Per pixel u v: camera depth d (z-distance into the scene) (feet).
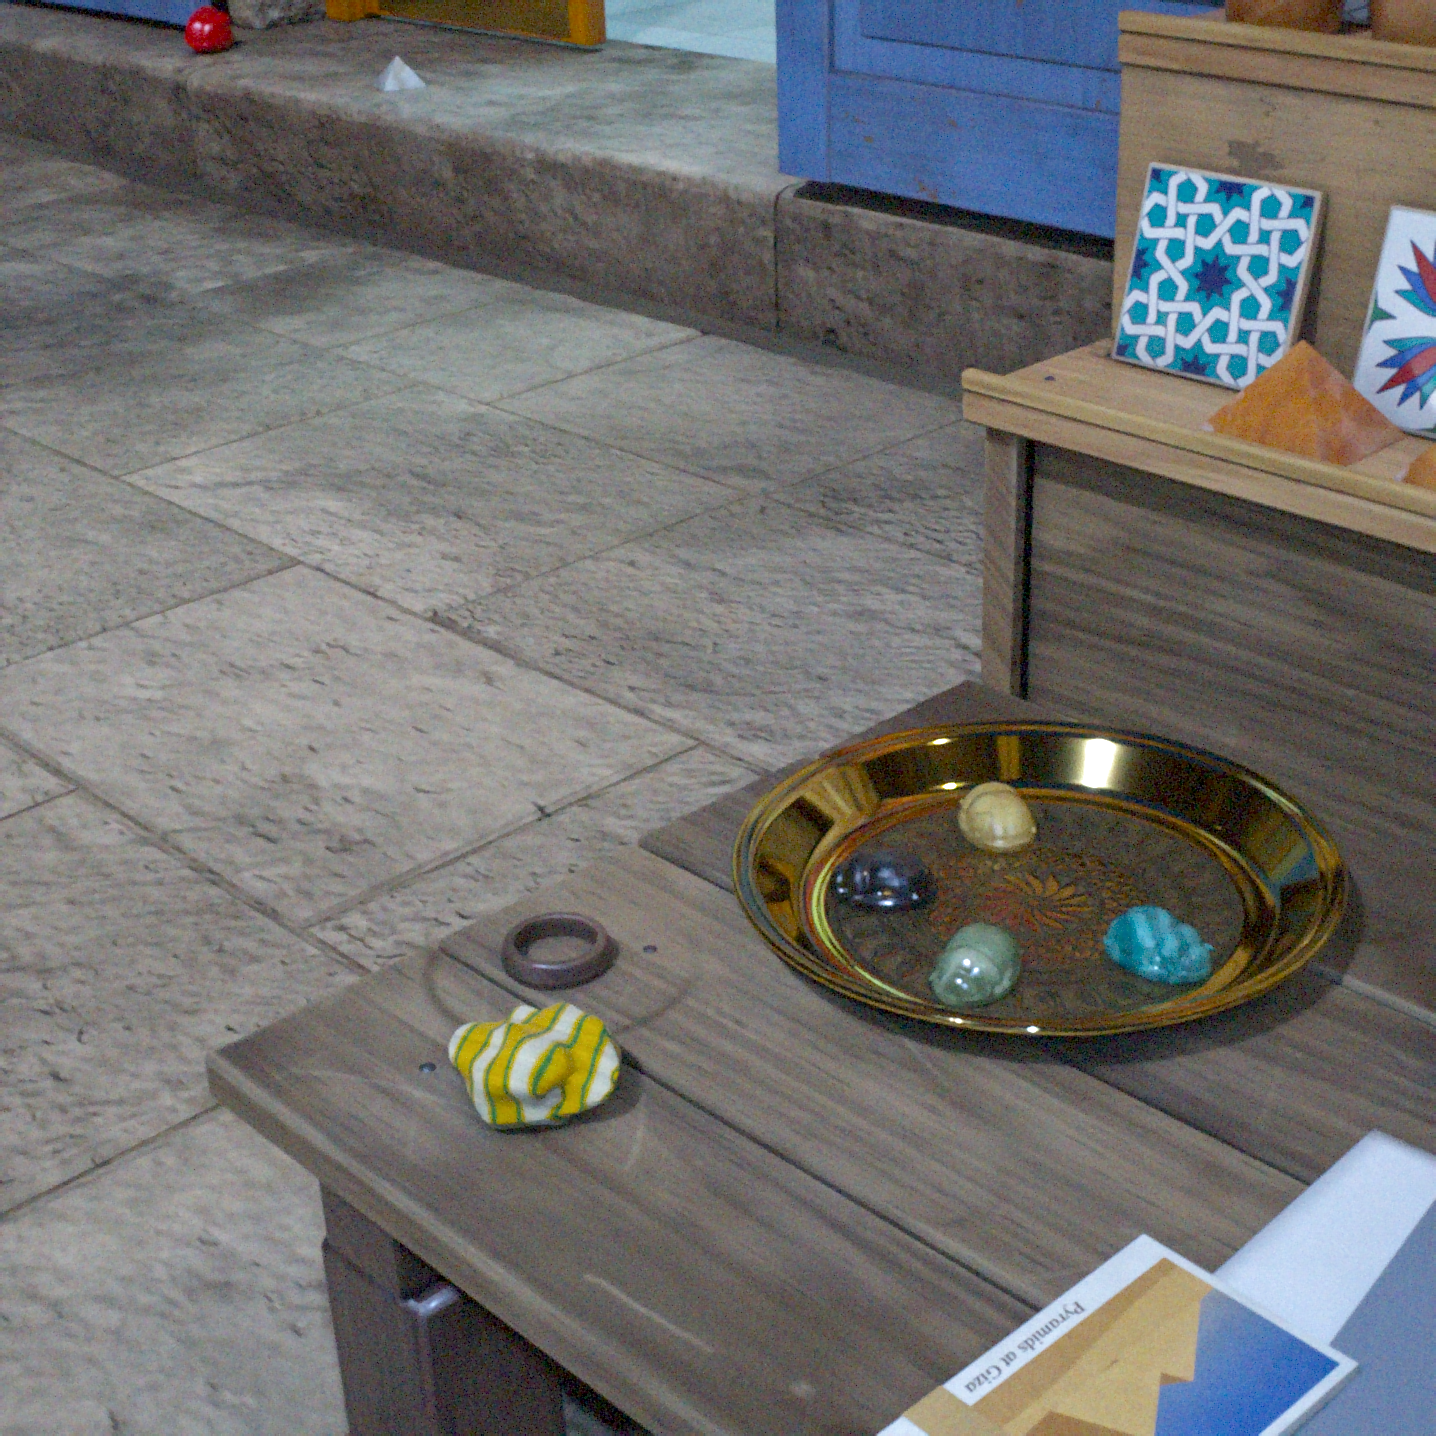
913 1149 3.068
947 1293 2.803
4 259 10.902
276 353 9.301
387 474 7.934
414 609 6.876
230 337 9.537
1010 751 3.983
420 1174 3.055
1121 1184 2.983
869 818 3.884
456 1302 3.285
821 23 8.335
